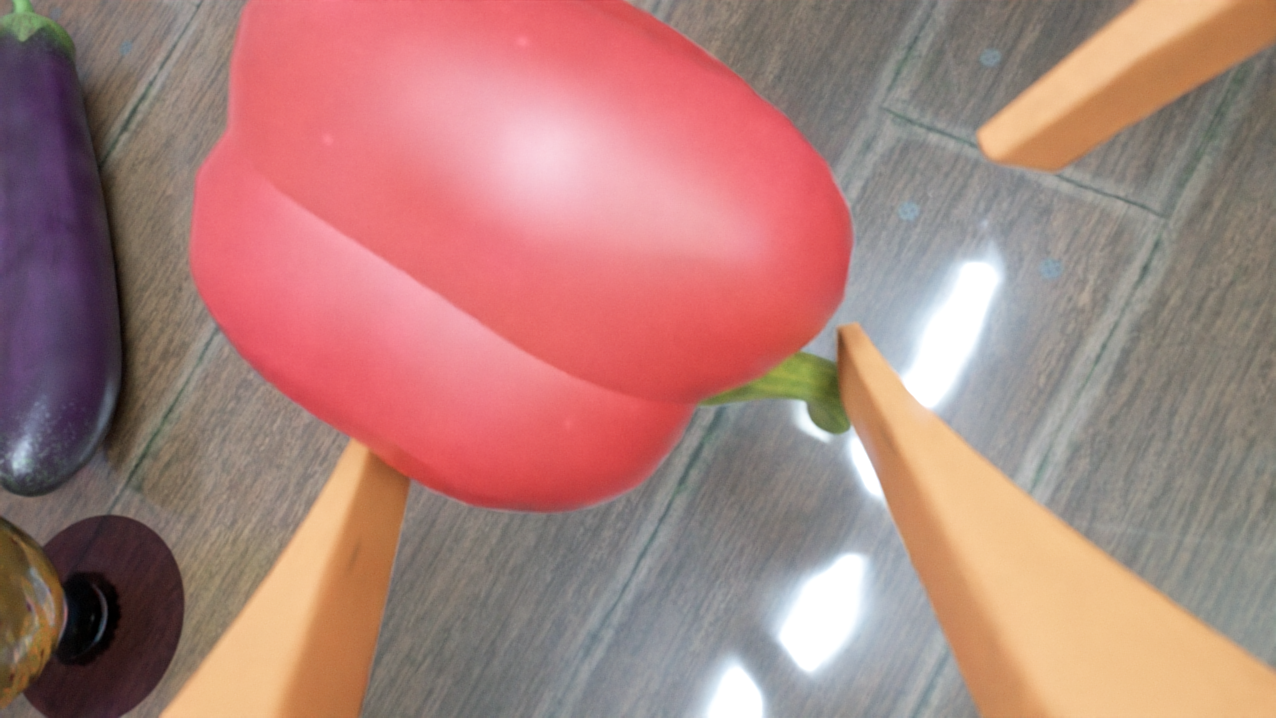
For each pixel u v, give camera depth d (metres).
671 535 0.316
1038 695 0.083
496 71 0.105
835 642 0.296
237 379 0.372
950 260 0.314
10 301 0.353
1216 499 0.279
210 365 0.376
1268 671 0.080
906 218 0.321
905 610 0.293
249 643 0.106
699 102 0.106
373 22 0.108
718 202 0.103
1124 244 0.302
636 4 0.366
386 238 0.111
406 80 0.106
